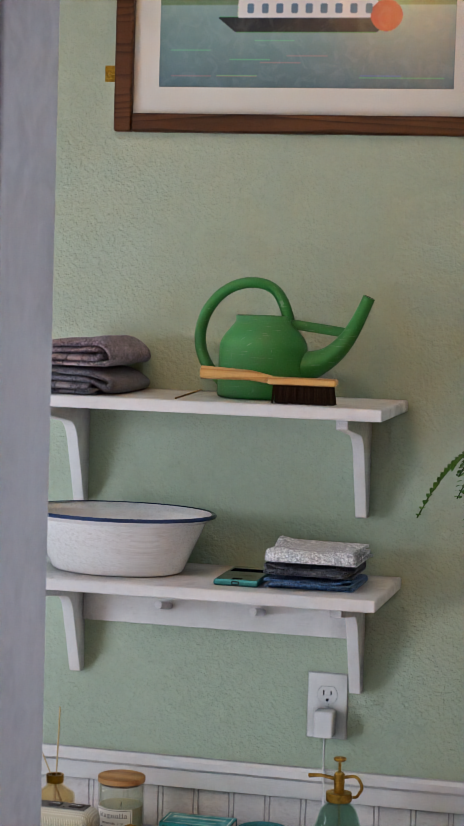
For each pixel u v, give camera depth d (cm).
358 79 329.0
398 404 322.2
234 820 336.3
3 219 93.5
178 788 346.0
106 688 348.0
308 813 340.5
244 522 339.9
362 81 328.8
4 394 94.7
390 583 326.6
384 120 327.2
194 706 344.3
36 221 101.4
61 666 349.8
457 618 332.0
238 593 314.0
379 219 330.9
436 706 333.9
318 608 311.1
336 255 333.0
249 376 313.9
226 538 340.9
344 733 337.5
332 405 311.0
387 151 329.8
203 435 340.7
